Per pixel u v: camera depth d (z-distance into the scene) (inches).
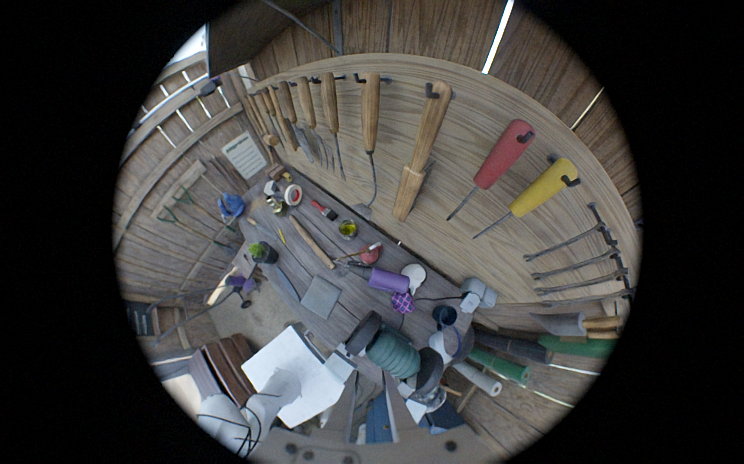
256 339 36.22
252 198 29.99
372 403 26.38
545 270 6.70
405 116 7.36
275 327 40.85
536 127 2.96
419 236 17.84
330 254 24.49
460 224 11.42
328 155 17.01
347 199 24.32
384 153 11.18
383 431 13.13
